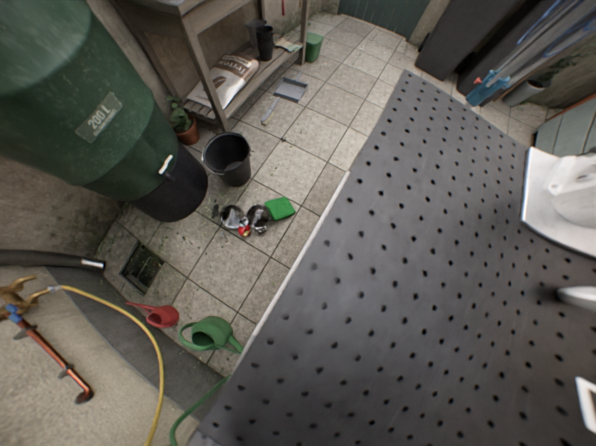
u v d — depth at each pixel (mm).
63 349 479
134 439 394
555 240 314
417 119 387
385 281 309
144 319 997
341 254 320
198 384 791
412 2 1330
